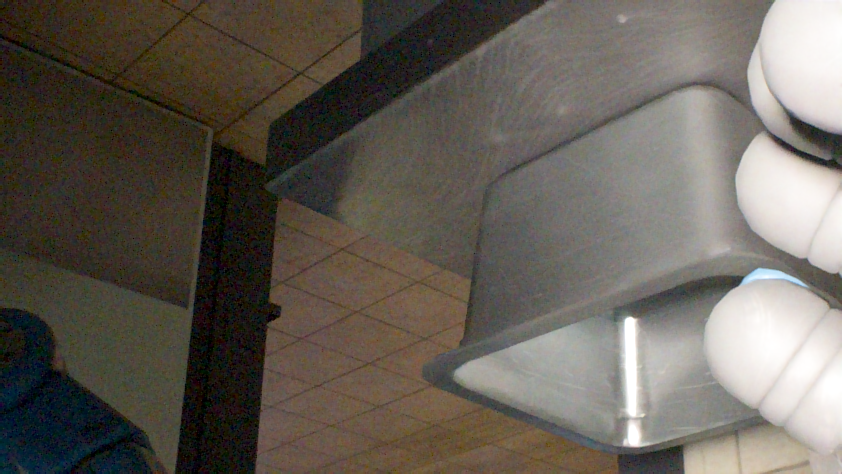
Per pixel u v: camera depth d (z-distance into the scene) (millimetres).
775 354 182
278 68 1982
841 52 116
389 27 573
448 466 3808
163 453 1858
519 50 493
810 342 181
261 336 2120
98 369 1832
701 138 489
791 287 188
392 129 545
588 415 613
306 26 1884
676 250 470
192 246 2014
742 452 1130
